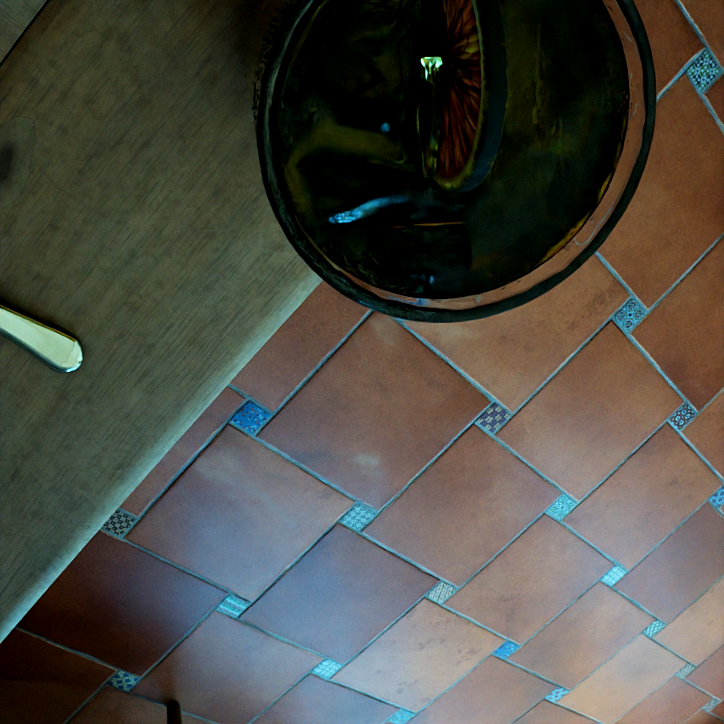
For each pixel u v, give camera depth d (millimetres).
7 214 281
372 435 1348
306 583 1495
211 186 296
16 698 1480
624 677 1993
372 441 1354
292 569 1466
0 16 245
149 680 1538
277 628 1542
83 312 309
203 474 1303
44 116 266
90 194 286
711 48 1126
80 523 362
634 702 2085
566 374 1386
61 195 283
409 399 1328
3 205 279
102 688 1520
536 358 1351
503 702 1896
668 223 1275
